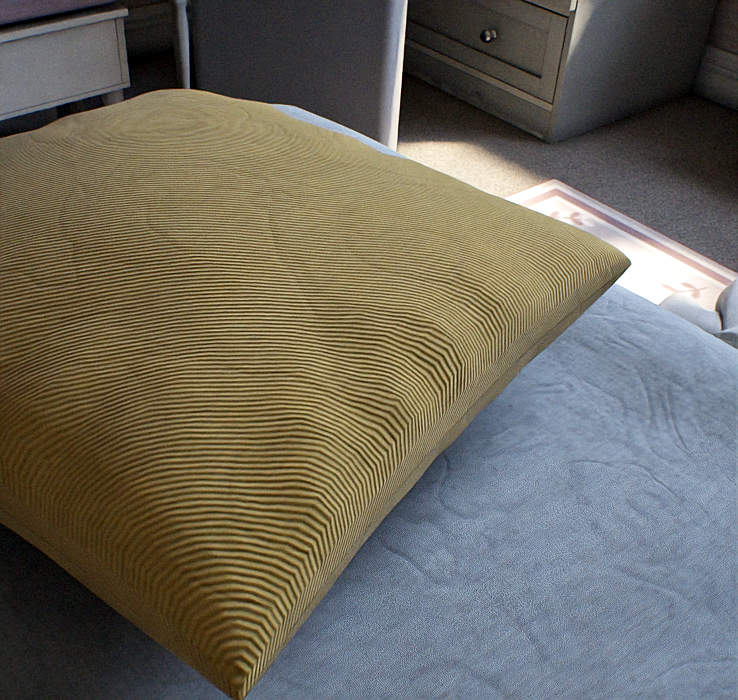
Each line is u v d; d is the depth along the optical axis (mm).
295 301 465
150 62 2559
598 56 2210
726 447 590
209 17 1678
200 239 487
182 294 458
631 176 2158
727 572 521
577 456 574
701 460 580
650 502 548
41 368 426
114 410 409
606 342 664
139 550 372
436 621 479
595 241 595
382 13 1641
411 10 2488
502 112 2357
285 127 616
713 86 2513
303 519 388
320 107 1760
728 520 542
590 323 679
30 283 461
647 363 647
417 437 445
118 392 416
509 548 516
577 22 2097
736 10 2403
